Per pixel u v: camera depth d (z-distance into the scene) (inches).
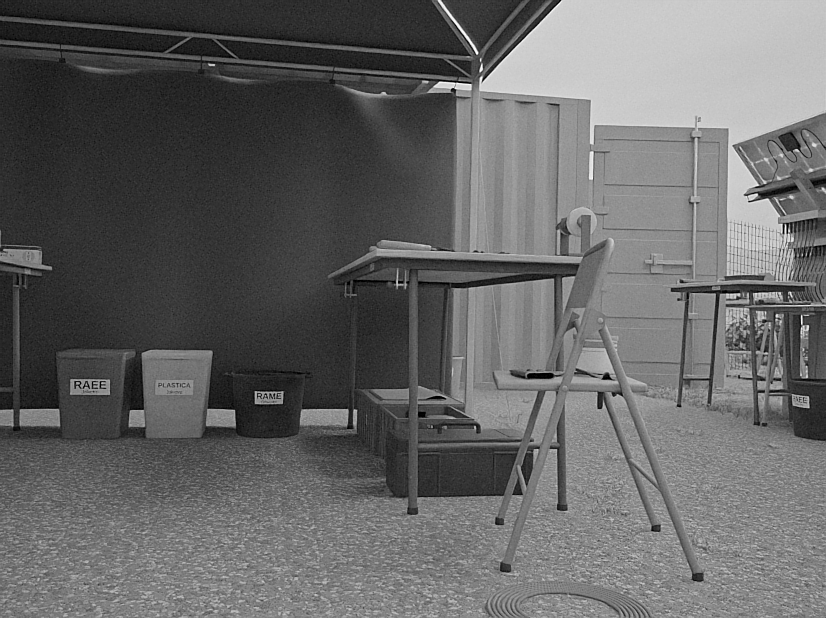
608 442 151.64
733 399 241.23
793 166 203.82
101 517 89.24
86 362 141.21
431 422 115.42
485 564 75.55
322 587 68.21
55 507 93.19
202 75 161.87
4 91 153.68
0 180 153.59
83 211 157.36
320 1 157.29
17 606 62.33
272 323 163.73
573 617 62.70
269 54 166.29
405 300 168.88
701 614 63.97
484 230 259.13
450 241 171.41
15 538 80.46
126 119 157.79
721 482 116.48
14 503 94.63
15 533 82.22
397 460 102.19
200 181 162.29
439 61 172.99
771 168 211.57
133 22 159.54
